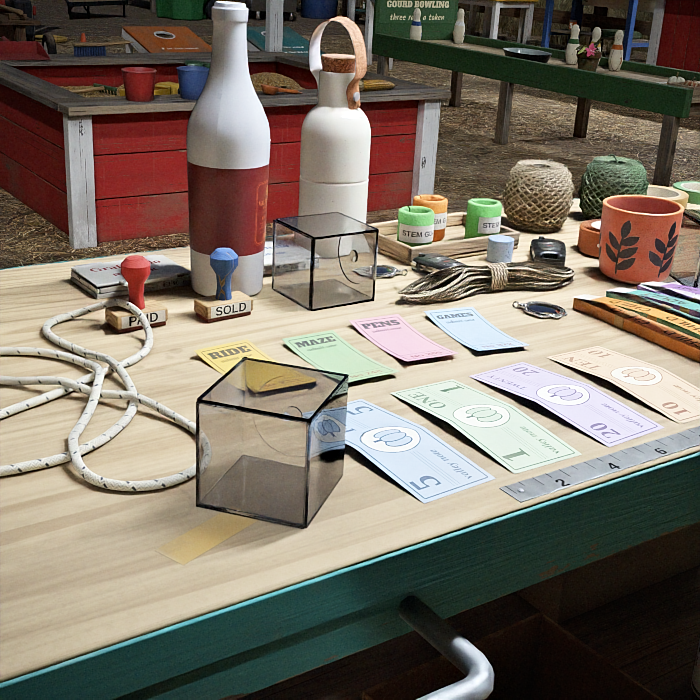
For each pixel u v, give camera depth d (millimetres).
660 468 774
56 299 1039
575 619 1480
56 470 719
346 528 668
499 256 1230
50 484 701
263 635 605
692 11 8224
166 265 1111
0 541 635
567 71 5859
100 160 3917
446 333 1007
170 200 4131
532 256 1256
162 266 1107
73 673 539
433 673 1181
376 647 1398
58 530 649
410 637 1422
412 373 911
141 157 4004
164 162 4063
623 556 1501
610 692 1198
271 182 4359
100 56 5078
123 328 962
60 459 724
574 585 1460
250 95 1010
